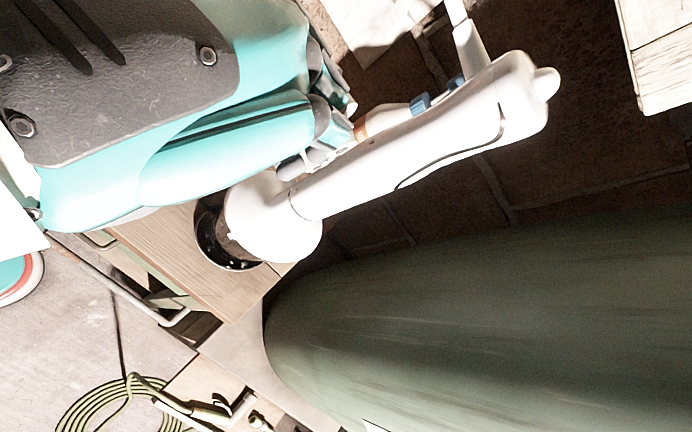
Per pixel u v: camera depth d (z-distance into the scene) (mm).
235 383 804
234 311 408
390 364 346
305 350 503
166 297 692
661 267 212
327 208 239
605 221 283
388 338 356
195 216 390
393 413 348
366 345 382
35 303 968
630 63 198
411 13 382
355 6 406
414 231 684
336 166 207
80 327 1031
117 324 1096
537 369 233
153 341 1161
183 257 375
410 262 412
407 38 408
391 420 356
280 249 307
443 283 335
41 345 965
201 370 755
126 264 913
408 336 334
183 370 730
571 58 343
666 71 183
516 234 337
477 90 130
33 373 946
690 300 191
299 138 52
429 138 155
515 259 294
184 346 1228
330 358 441
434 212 613
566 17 321
